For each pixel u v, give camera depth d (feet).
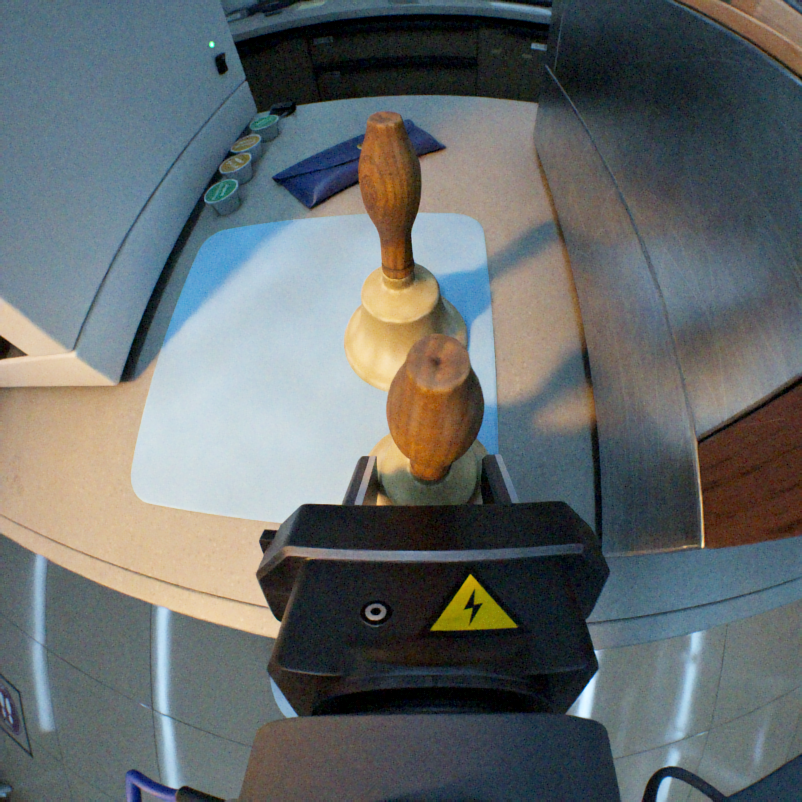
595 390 0.725
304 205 1.055
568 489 0.726
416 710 0.211
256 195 1.102
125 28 0.439
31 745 2.194
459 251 0.938
